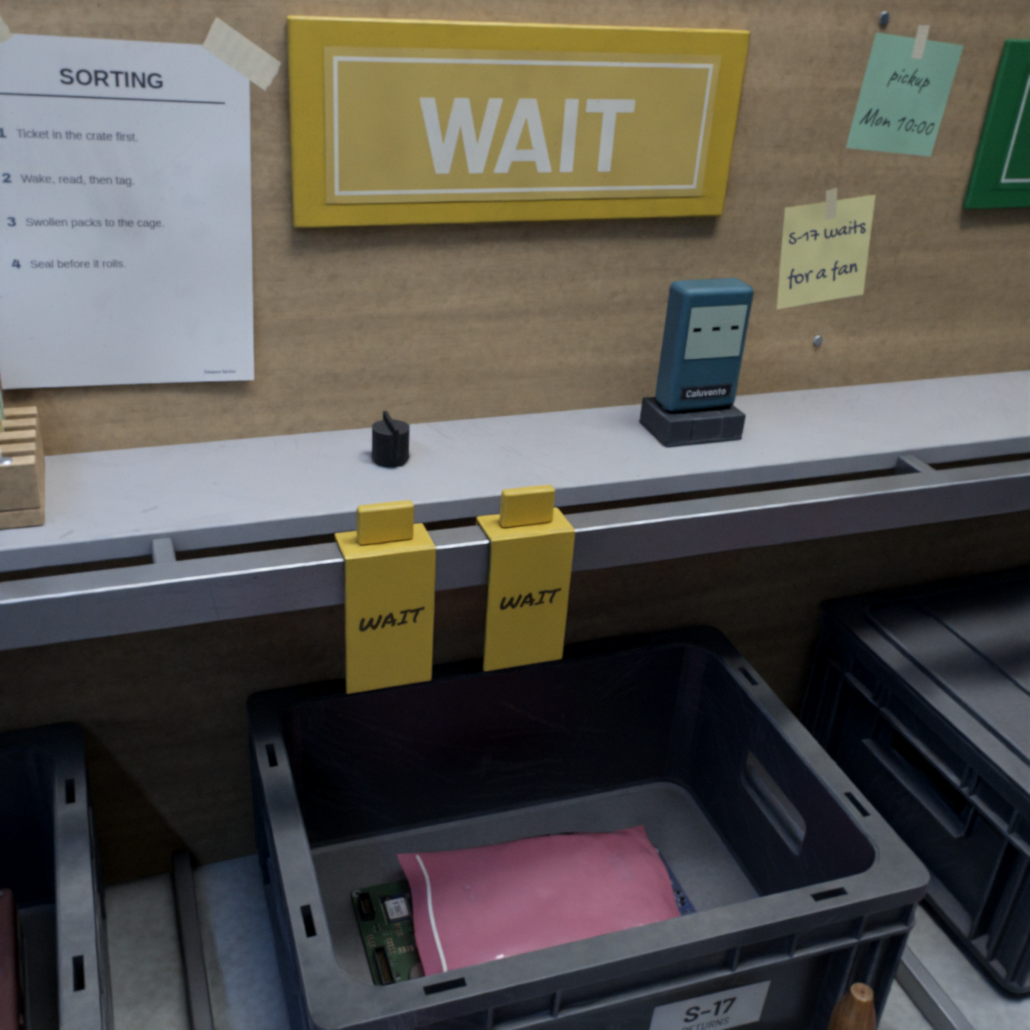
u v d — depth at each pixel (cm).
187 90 62.7
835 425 81.5
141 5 60.0
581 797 97.0
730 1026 73.9
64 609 56.7
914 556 101.0
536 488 64.0
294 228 68.4
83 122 61.7
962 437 80.8
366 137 66.6
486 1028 63.2
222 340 69.9
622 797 97.6
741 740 88.7
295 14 62.8
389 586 62.1
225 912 86.3
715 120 73.6
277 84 64.2
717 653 91.4
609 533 66.1
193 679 81.5
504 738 91.1
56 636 57.2
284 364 72.3
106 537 61.6
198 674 81.4
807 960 73.2
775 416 82.3
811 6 72.8
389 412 76.5
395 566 61.6
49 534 61.4
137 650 78.8
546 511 64.6
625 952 64.3
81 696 79.0
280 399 73.4
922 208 83.2
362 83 65.1
